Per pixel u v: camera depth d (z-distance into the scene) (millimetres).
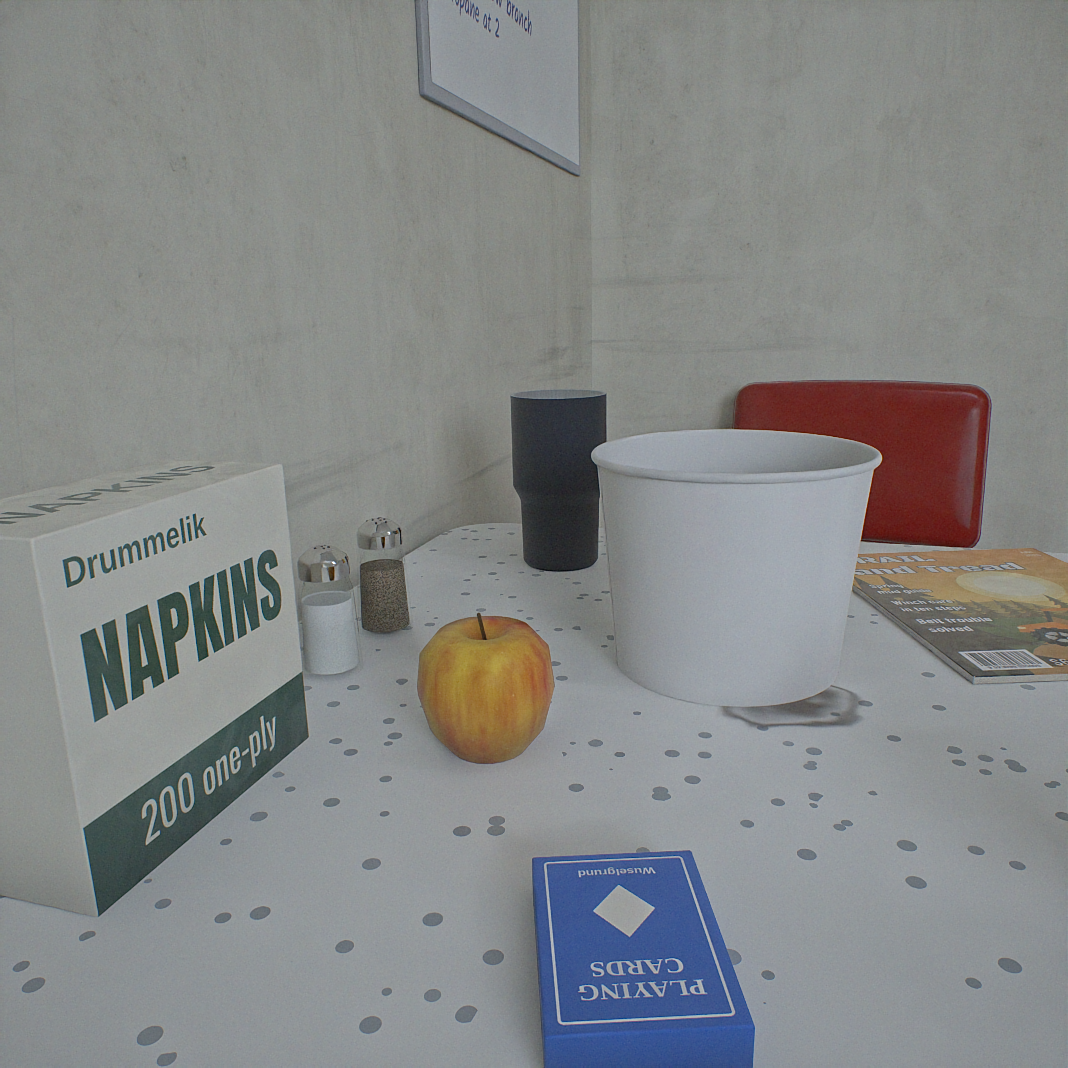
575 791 439
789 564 496
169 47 553
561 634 650
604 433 791
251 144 637
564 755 475
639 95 1507
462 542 914
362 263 801
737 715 515
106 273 515
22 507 366
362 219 797
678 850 390
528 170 1233
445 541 920
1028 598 687
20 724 339
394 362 874
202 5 580
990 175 1381
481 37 1019
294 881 374
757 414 1489
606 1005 280
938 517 1390
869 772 450
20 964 330
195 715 404
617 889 335
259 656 449
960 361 1460
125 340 532
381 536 633
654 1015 275
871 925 340
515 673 445
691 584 508
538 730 466
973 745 475
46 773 341
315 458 744
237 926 348
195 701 403
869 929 338
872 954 325
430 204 933
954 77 1363
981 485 1374
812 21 1402
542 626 668
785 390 1477
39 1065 285
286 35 670
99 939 342
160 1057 287
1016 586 716
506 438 1208
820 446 606
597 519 815
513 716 446
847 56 1400
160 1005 309
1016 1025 292
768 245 1505
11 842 358
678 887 335
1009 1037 287
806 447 616
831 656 540
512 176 1172
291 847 398
